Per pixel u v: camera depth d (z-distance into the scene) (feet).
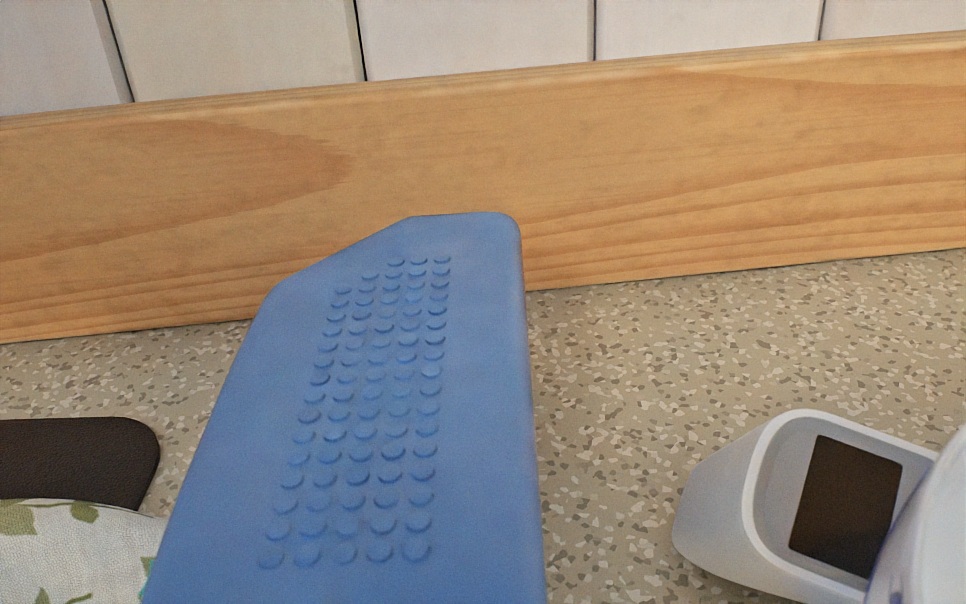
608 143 0.961
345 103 0.908
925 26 0.979
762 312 1.002
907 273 1.053
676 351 0.949
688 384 0.900
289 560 0.462
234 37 0.916
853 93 0.954
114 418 0.898
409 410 0.558
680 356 0.941
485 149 0.951
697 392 0.888
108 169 0.925
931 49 0.934
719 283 1.060
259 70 0.939
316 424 0.555
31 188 0.929
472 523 0.473
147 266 0.996
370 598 0.437
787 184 1.012
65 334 1.038
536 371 0.934
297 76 0.946
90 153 0.913
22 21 0.886
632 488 0.780
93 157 0.916
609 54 0.964
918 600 0.357
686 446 0.822
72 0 0.879
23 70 0.914
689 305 1.023
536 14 0.932
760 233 1.047
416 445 0.526
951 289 1.018
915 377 0.887
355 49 0.940
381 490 0.497
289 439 0.545
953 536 0.519
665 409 0.869
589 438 0.839
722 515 0.601
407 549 0.459
